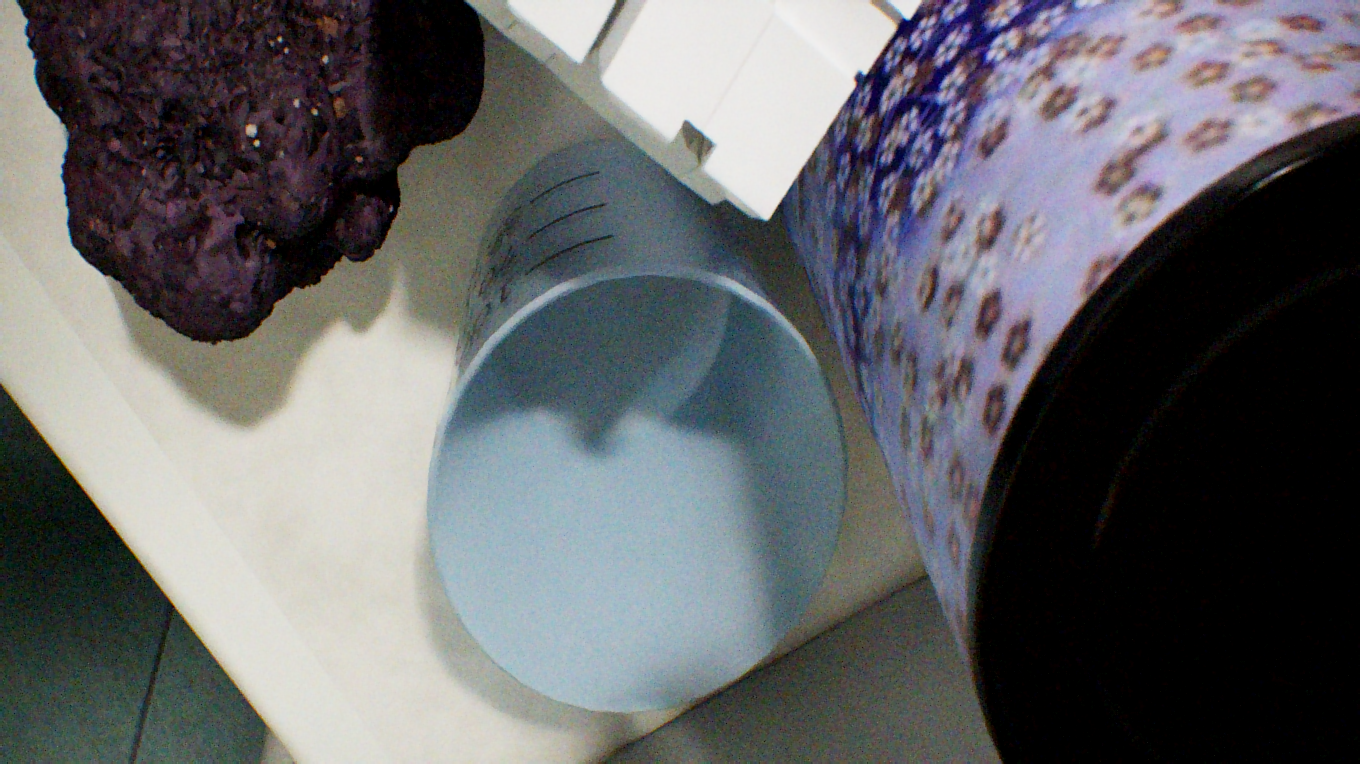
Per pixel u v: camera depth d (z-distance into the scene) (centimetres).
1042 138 14.5
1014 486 13.1
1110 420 13.2
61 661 65.9
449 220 24.9
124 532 27.5
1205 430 13.2
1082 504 13.6
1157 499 13.5
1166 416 13.1
